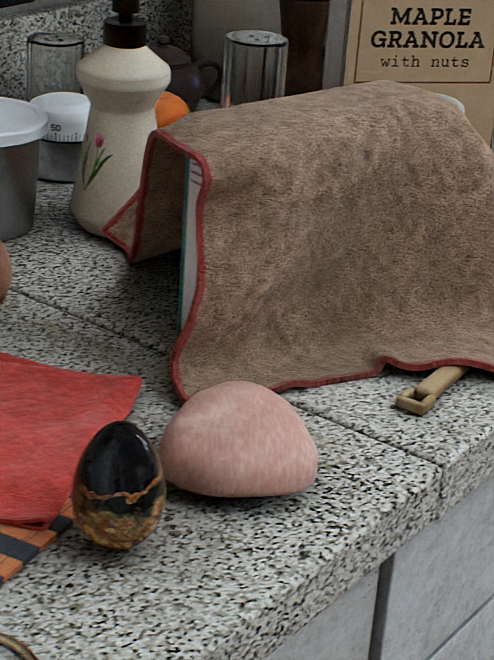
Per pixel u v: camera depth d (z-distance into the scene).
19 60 1.267
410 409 0.820
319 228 0.841
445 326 0.899
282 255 0.824
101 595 0.645
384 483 0.750
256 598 0.651
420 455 0.783
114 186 1.013
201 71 1.368
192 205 0.850
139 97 0.989
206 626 0.630
